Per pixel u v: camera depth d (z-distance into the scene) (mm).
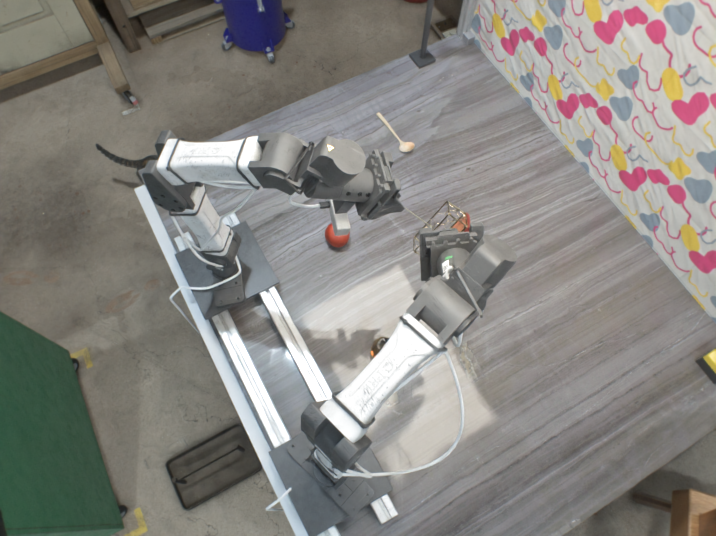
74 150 2644
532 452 1208
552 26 1366
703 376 1276
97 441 2094
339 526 1147
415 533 1142
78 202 2526
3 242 2441
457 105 1599
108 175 2586
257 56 2889
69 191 2549
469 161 1520
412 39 2940
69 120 2718
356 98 1609
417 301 731
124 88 2639
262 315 1336
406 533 1142
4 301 2326
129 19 3002
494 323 1329
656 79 1162
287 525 1978
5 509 1266
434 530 1144
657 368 1284
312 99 1607
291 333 1283
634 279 1377
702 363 1271
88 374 2200
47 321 2290
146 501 2008
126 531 1967
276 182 840
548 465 1196
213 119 2719
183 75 2836
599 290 1364
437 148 1537
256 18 2643
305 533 1144
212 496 1990
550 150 1536
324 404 739
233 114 2732
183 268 1336
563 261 1397
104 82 2818
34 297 2334
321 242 1417
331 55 2892
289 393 1260
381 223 1440
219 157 861
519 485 1180
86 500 1692
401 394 1260
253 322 1329
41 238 2449
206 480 2035
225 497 2016
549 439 1219
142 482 2035
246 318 1333
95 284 2359
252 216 1448
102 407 2147
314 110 1591
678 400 1254
